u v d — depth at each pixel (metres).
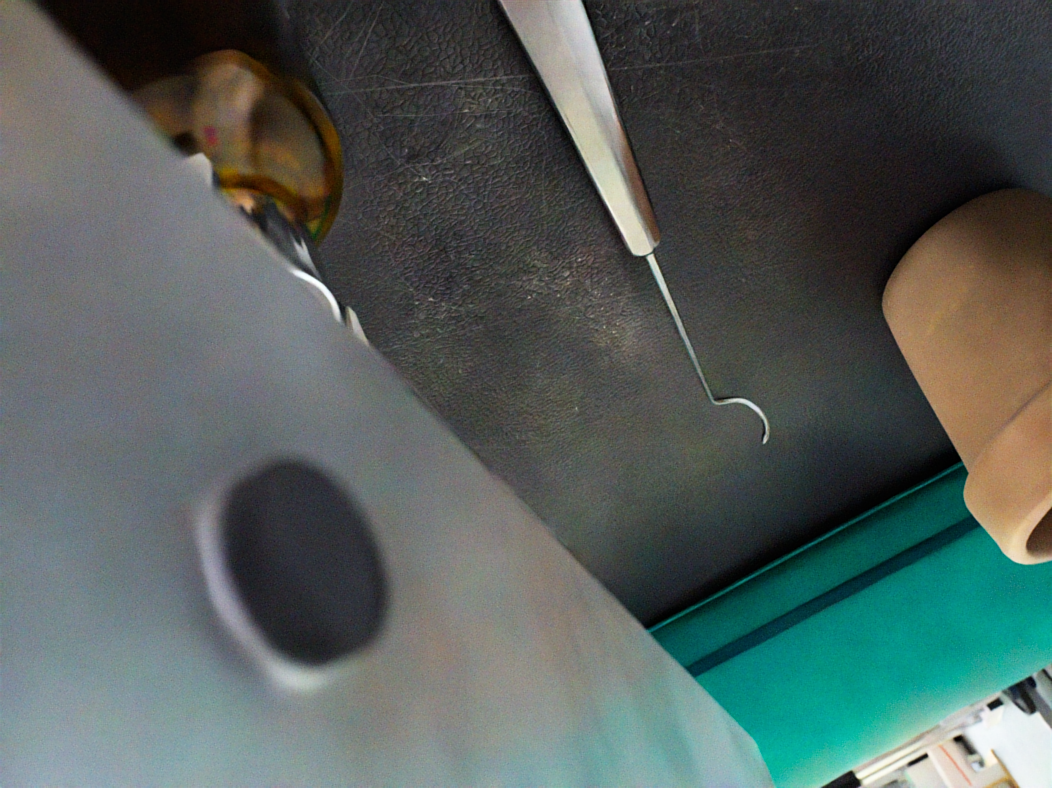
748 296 0.292
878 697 0.451
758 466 0.389
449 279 0.233
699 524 0.413
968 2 0.231
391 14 0.173
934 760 5.390
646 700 0.057
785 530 0.459
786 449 0.387
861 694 0.448
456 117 0.196
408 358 0.250
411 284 0.229
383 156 0.196
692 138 0.229
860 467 0.437
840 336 0.333
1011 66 0.255
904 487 0.479
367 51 0.177
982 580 0.441
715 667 0.451
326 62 0.175
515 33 0.182
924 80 0.246
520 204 0.223
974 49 0.245
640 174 0.226
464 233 0.223
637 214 0.235
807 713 0.448
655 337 0.289
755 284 0.288
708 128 0.229
